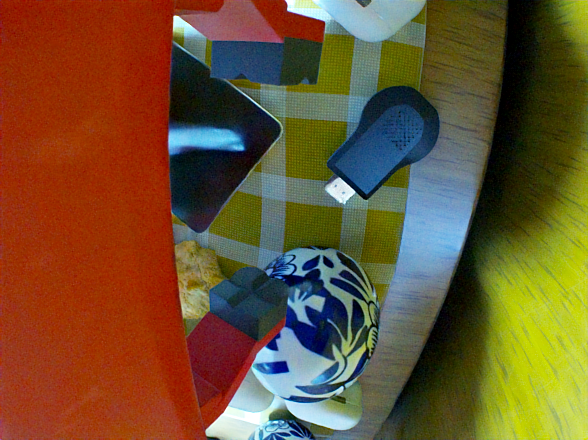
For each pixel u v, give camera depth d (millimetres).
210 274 193
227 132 167
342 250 191
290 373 115
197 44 158
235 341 89
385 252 187
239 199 188
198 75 157
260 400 191
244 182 184
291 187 181
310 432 236
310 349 115
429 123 147
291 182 180
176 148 174
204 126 167
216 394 75
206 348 89
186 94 162
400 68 149
